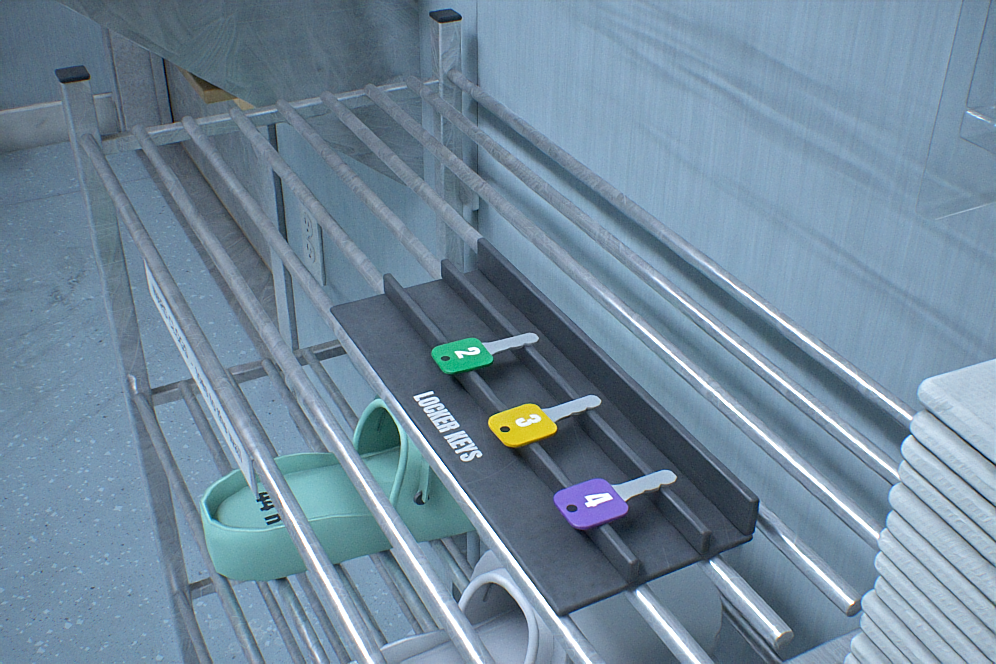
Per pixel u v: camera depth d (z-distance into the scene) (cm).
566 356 59.0
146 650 148.2
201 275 227.1
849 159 59.3
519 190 94.6
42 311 215.6
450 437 53.5
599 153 81.6
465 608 69.4
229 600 76.4
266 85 100.4
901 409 56.4
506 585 66.2
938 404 25.9
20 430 185.8
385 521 49.5
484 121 97.2
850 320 62.3
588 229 72.1
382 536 79.0
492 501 49.8
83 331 210.0
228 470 87.4
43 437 184.3
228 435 56.7
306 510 79.1
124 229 242.6
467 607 69.4
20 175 263.7
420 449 54.1
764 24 62.5
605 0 76.0
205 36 95.8
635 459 50.4
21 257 232.4
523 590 46.6
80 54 272.3
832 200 61.2
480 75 95.7
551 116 86.5
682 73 70.4
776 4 61.3
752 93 64.9
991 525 24.9
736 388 73.7
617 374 54.5
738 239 69.5
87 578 158.7
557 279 92.4
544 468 50.3
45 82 271.7
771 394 70.5
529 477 51.2
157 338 208.3
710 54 67.4
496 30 91.1
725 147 68.4
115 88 269.8
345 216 138.7
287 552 76.6
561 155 80.8
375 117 107.0
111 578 158.7
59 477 176.3
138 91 270.7
